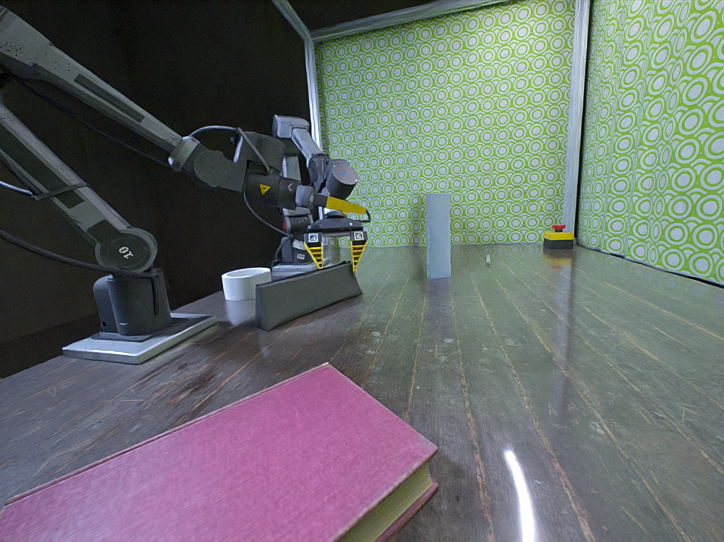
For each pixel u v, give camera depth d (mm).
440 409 245
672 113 601
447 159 1120
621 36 771
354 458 167
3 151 316
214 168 431
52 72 333
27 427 254
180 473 164
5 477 204
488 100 1055
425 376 294
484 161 1094
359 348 361
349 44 1131
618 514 157
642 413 227
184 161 413
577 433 212
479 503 167
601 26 861
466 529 154
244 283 592
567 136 1020
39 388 314
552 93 1000
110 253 366
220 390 291
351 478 155
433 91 1092
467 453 201
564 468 185
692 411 226
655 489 168
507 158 1080
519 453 198
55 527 139
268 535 130
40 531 137
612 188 810
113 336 401
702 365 283
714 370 274
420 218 1187
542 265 740
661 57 635
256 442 184
